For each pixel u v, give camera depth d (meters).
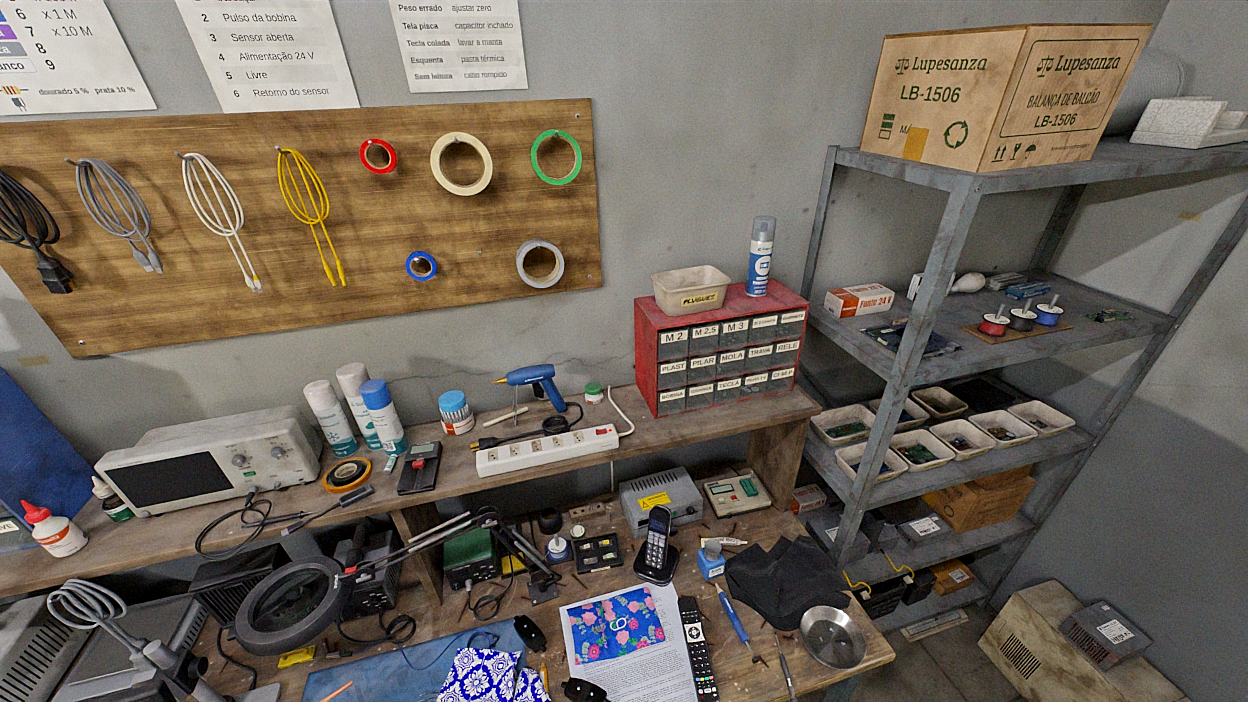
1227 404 1.214
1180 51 1.187
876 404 1.585
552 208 1.008
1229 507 1.243
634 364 1.304
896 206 1.279
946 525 1.646
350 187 0.884
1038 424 1.503
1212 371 1.230
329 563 0.959
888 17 1.016
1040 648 1.601
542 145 0.940
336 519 0.912
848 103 1.090
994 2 1.065
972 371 1.090
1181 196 1.230
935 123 0.902
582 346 1.226
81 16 0.687
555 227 1.031
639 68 0.932
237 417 0.948
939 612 1.854
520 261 0.990
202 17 0.722
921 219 1.326
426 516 1.164
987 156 0.835
